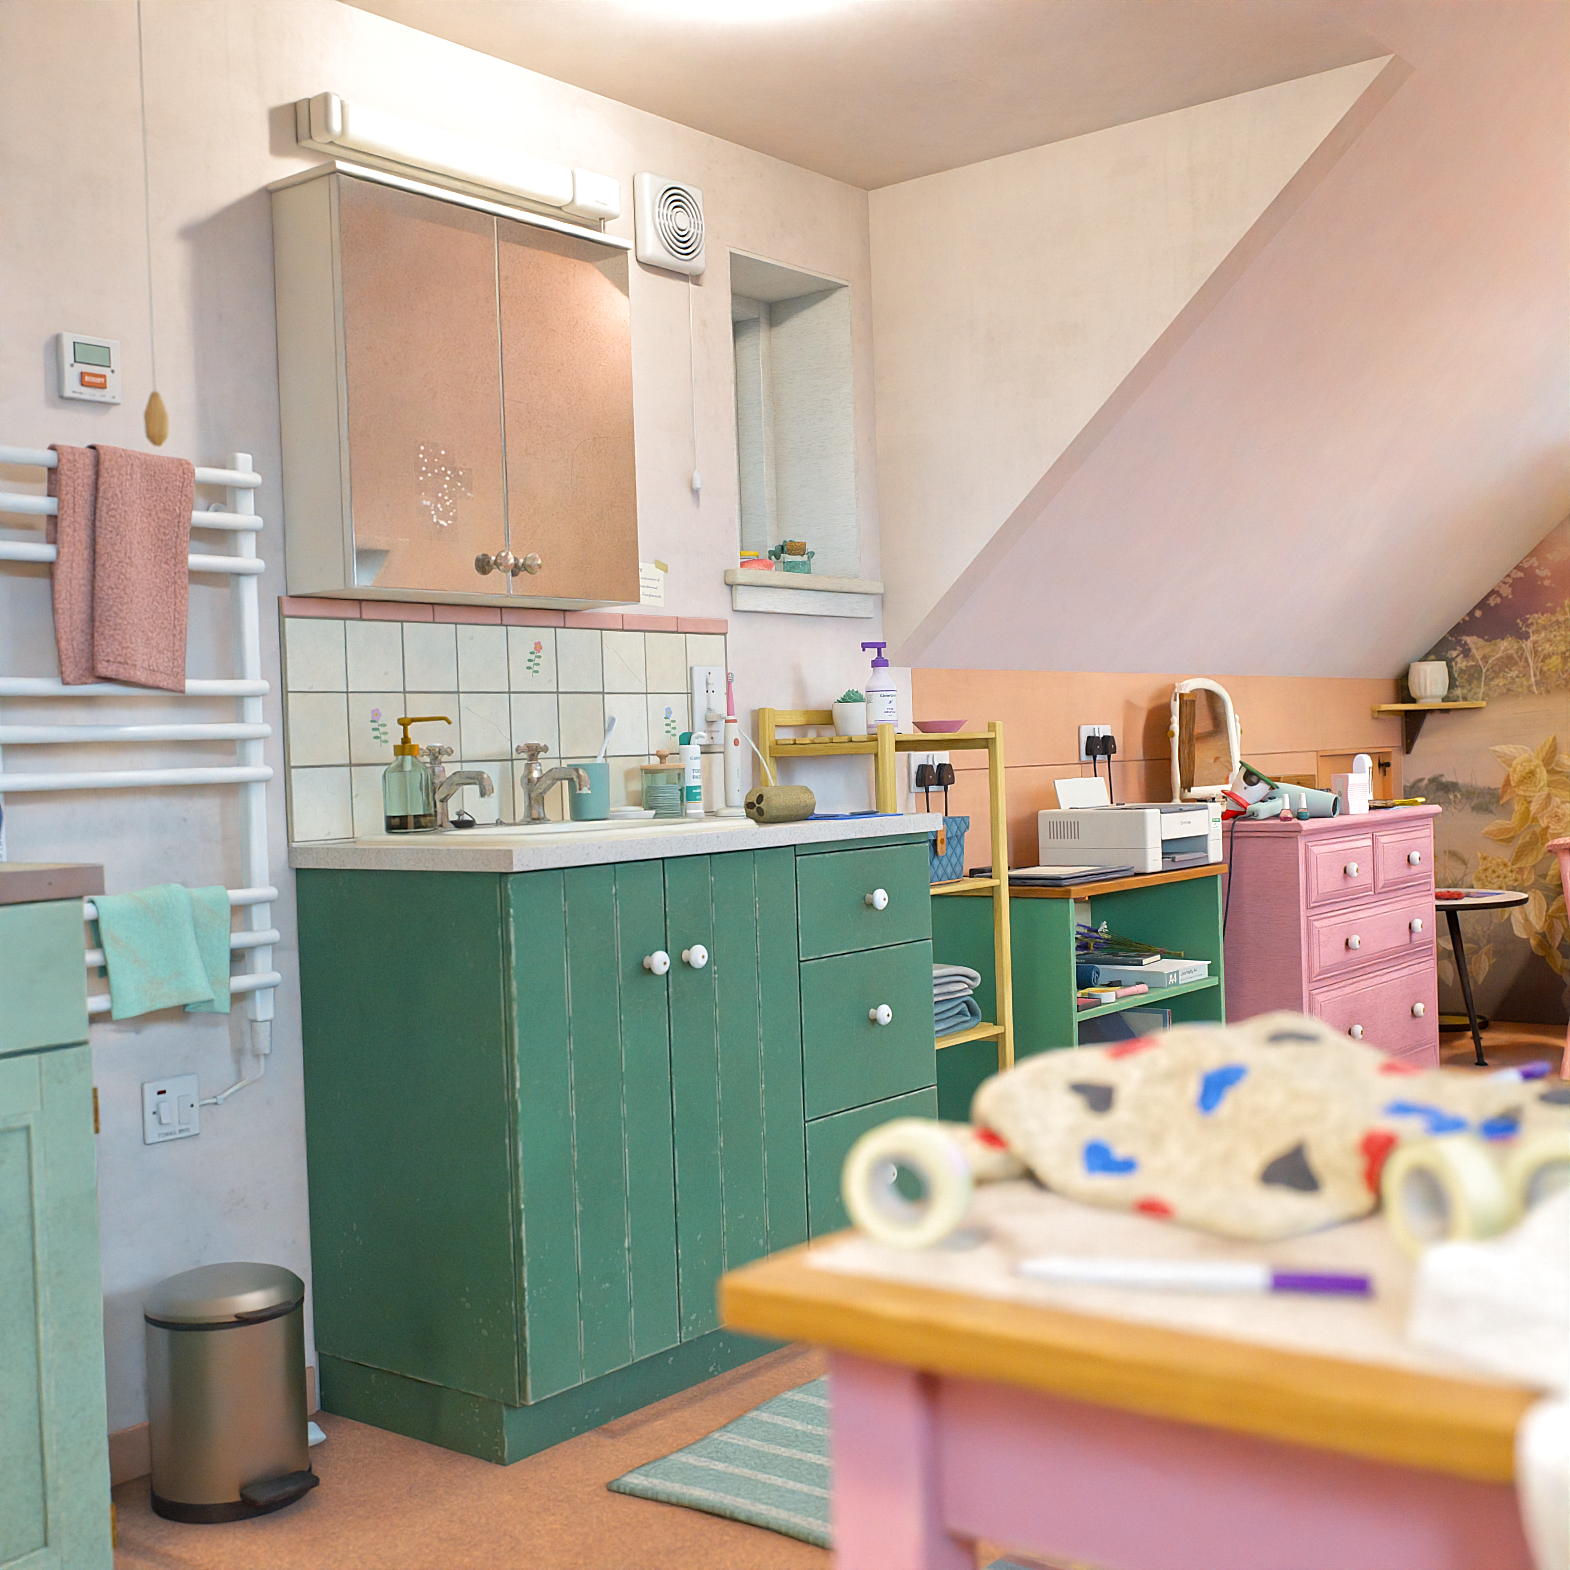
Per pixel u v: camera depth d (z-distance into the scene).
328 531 2.816
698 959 2.850
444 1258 2.705
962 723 3.790
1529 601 6.225
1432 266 4.127
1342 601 5.524
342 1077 2.834
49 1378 2.042
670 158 3.589
